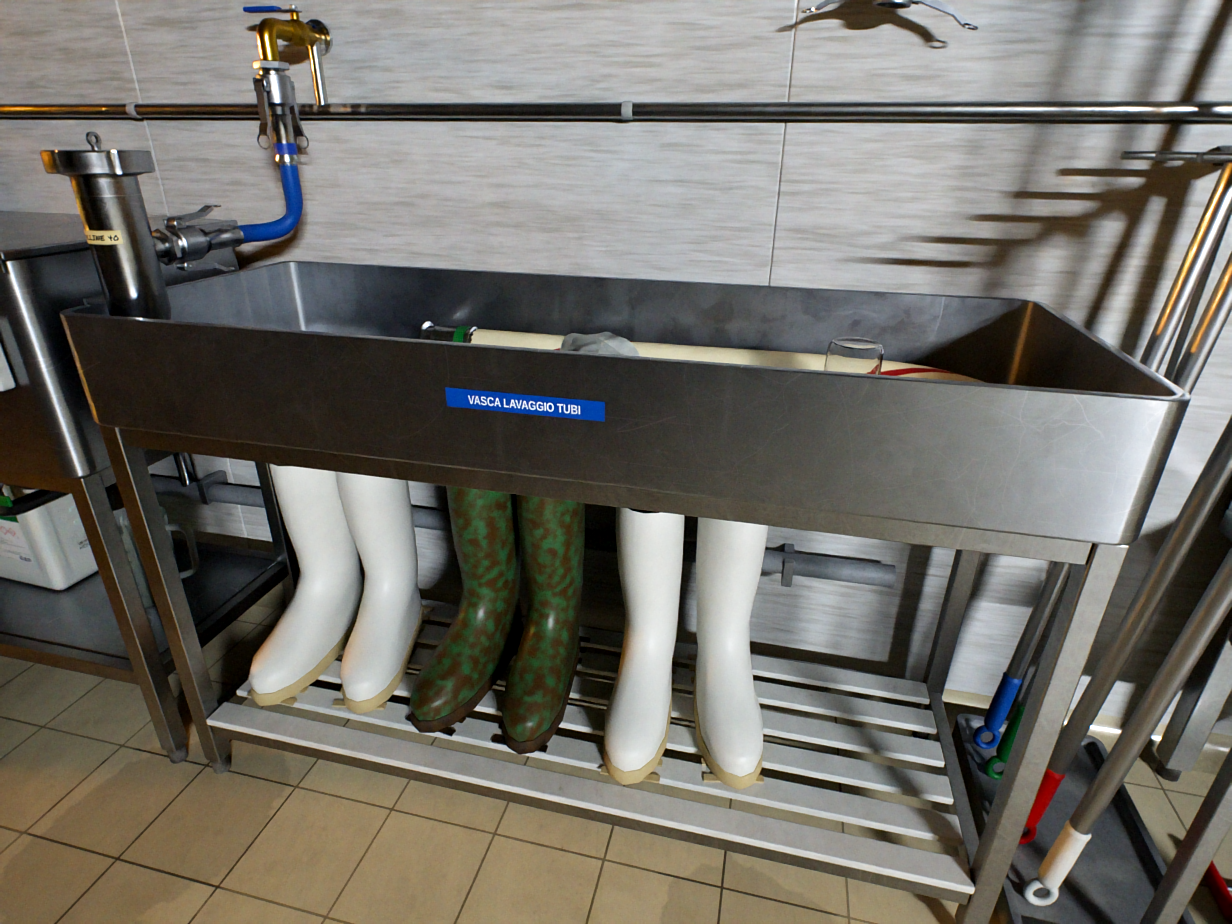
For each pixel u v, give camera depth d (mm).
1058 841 913
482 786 1049
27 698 1356
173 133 1253
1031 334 989
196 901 998
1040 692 764
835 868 943
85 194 825
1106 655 891
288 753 1241
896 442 673
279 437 853
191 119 1234
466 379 758
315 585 1242
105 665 1155
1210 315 820
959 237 1022
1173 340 1010
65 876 1030
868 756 1248
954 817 986
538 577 1128
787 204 1059
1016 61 923
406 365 769
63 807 1136
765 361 1043
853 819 983
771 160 1040
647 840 1093
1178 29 871
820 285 1095
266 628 1559
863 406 667
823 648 1366
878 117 968
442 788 1177
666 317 1132
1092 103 903
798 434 694
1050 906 968
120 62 1222
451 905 996
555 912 989
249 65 1170
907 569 1255
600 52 1036
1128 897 980
